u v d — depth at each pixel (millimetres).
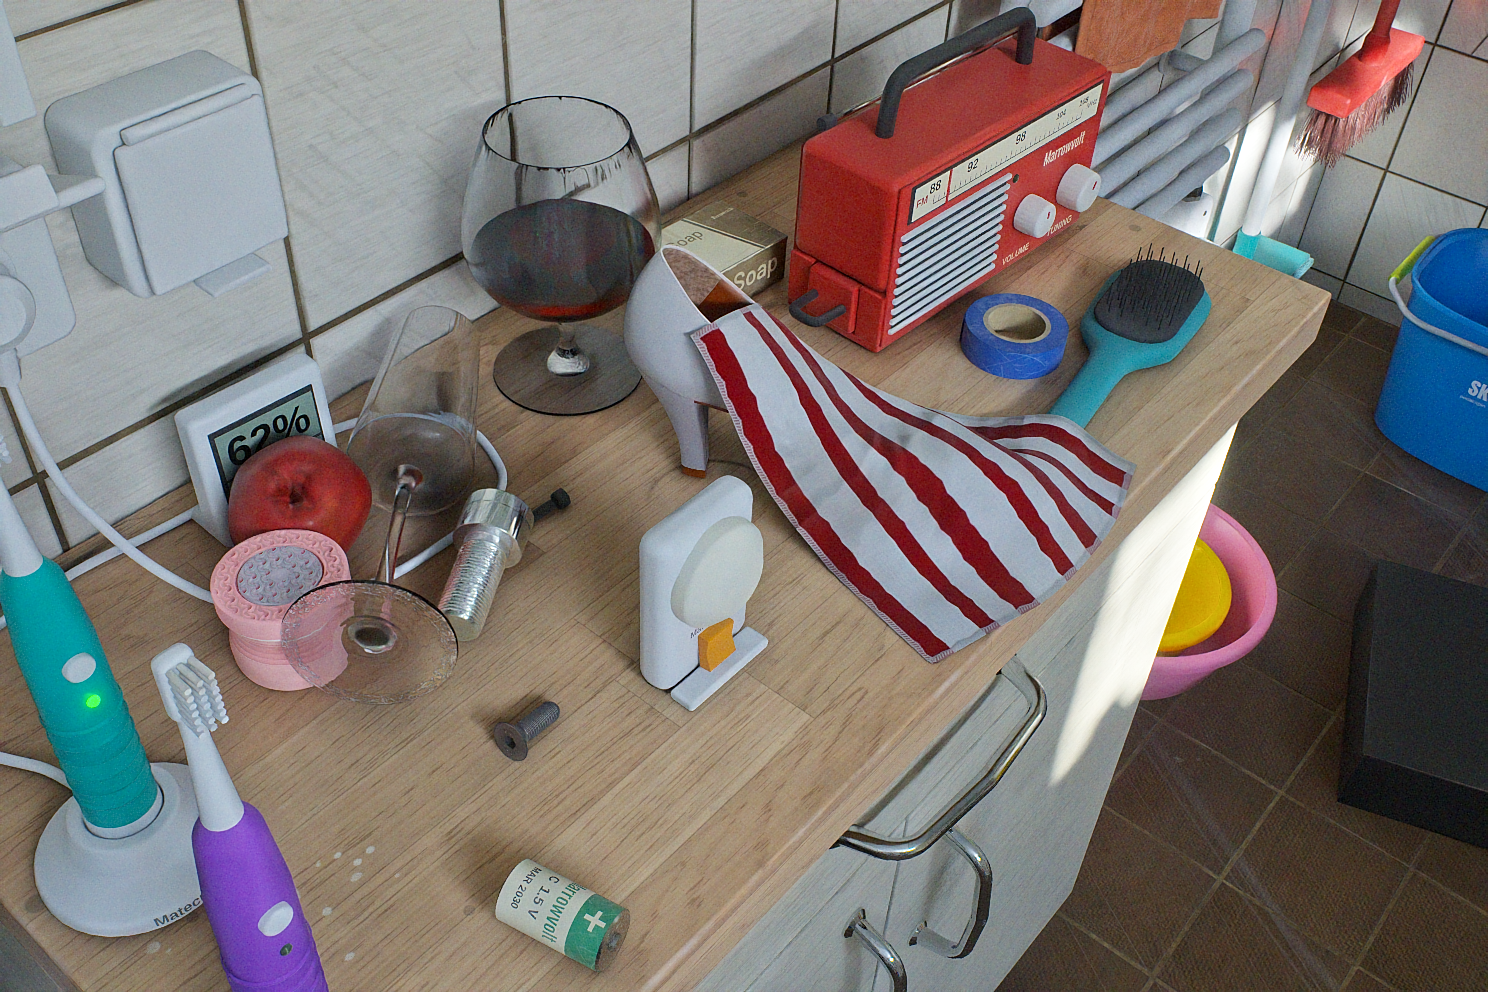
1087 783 1241
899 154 817
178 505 751
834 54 1062
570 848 607
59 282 610
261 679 656
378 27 727
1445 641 1717
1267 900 1550
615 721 658
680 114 950
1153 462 809
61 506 713
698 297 741
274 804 618
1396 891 1565
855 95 1108
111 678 526
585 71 861
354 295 800
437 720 654
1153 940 1509
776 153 1048
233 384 762
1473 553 1966
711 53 946
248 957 454
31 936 570
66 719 517
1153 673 1638
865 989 966
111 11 615
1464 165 2158
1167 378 868
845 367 862
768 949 758
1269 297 937
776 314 900
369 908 583
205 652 678
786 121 1051
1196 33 1599
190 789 602
